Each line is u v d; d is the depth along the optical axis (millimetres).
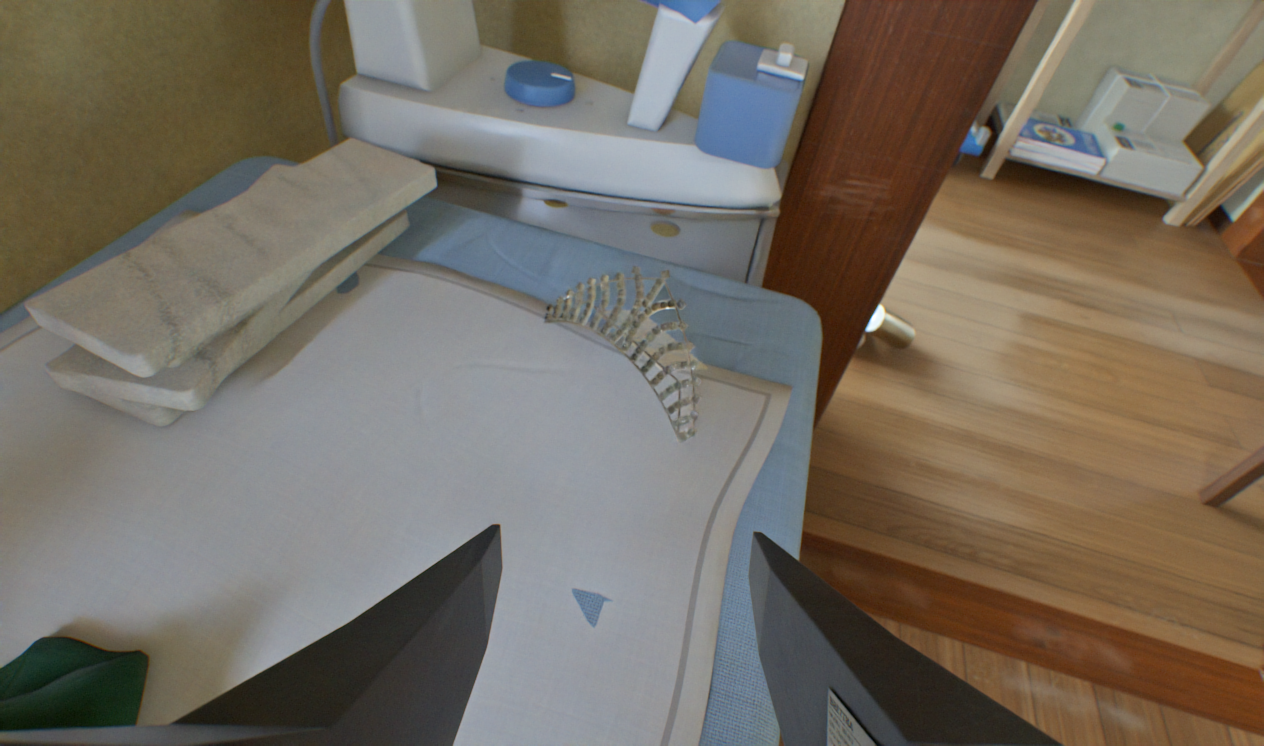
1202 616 1143
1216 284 1959
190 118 395
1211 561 1230
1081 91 2374
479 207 383
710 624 208
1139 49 2242
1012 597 1119
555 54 569
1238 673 1076
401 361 266
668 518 233
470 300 299
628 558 220
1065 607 1119
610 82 574
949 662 1023
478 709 183
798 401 284
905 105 515
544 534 223
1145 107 2168
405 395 255
